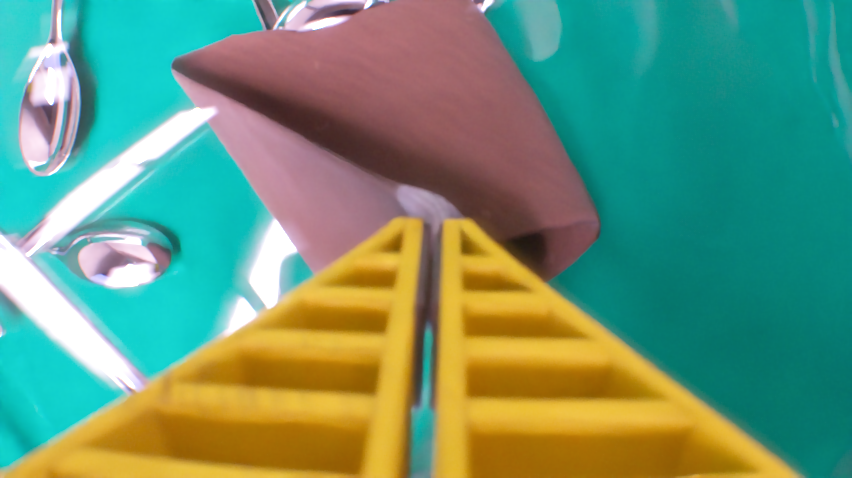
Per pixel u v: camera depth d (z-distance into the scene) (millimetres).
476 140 161
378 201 114
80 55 177
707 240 138
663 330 146
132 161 171
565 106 177
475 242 91
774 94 121
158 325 182
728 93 133
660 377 59
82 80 177
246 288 183
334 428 55
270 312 69
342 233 146
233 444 56
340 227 144
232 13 179
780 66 118
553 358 64
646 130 157
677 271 146
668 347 143
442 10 163
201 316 182
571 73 174
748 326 123
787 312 115
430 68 164
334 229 147
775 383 113
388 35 164
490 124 161
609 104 166
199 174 180
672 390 57
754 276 124
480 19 165
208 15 178
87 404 182
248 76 168
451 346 64
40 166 168
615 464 56
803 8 110
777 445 108
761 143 125
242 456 57
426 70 164
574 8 170
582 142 174
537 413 54
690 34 141
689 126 145
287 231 162
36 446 182
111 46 177
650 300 152
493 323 74
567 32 173
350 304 74
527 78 181
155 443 55
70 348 181
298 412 54
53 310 116
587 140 173
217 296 182
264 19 174
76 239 171
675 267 147
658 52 152
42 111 170
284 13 166
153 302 181
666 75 151
